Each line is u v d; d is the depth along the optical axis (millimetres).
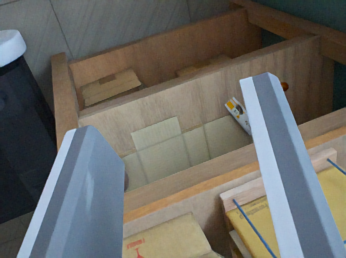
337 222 396
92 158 89
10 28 999
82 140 92
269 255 386
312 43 787
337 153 485
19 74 889
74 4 1023
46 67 1083
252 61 759
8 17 984
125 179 738
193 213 450
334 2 796
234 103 781
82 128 96
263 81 83
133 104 716
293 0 939
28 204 1099
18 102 895
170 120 759
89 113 720
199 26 1042
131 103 713
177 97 741
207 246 396
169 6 1116
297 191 57
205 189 441
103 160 95
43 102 1009
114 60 1008
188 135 795
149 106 730
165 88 729
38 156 1008
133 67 1037
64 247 69
